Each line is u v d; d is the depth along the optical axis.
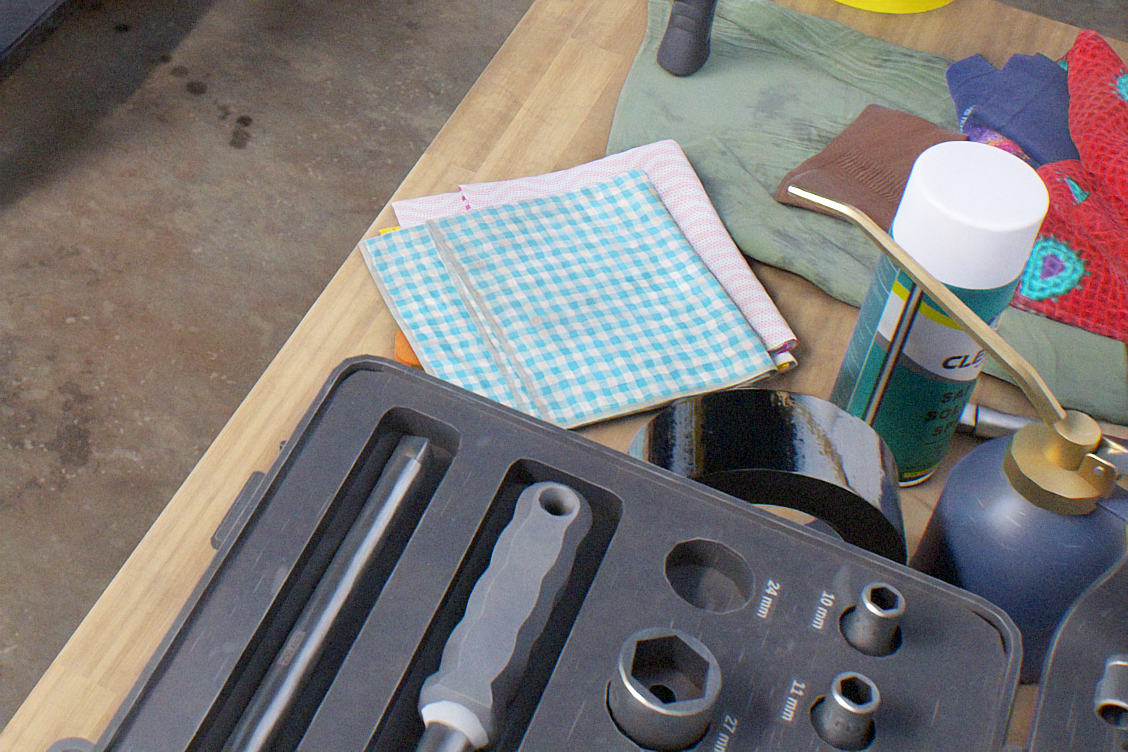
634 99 1.248
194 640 0.766
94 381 2.335
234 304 2.436
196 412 2.301
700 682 0.743
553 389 1.046
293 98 2.744
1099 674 0.752
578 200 1.156
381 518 0.815
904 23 1.316
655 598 0.785
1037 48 1.298
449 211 1.158
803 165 1.200
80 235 2.526
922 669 0.762
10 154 2.643
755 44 1.295
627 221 1.143
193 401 2.314
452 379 1.054
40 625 2.072
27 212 2.557
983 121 1.191
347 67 2.799
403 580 0.789
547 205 1.152
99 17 2.878
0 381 2.332
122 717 0.735
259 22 2.875
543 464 0.837
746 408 0.893
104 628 0.939
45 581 2.115
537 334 1.074
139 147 2.659
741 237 1.140
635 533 0.809
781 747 0.734
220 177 2.615
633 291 1.100
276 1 2.915
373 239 1.140
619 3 1.328
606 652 0.765
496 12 2.904
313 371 1.068
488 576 0.785
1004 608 0.897
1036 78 1.222
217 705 0.753
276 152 2.656
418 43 2.844
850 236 1.156
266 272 2.480
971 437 1.040
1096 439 0.865
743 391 0.901
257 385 1.060
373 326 1.094
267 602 0.780
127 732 0.734
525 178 1.179
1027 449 0.886
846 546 0.801
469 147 1.212
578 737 0.736
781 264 1.126
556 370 1.054
